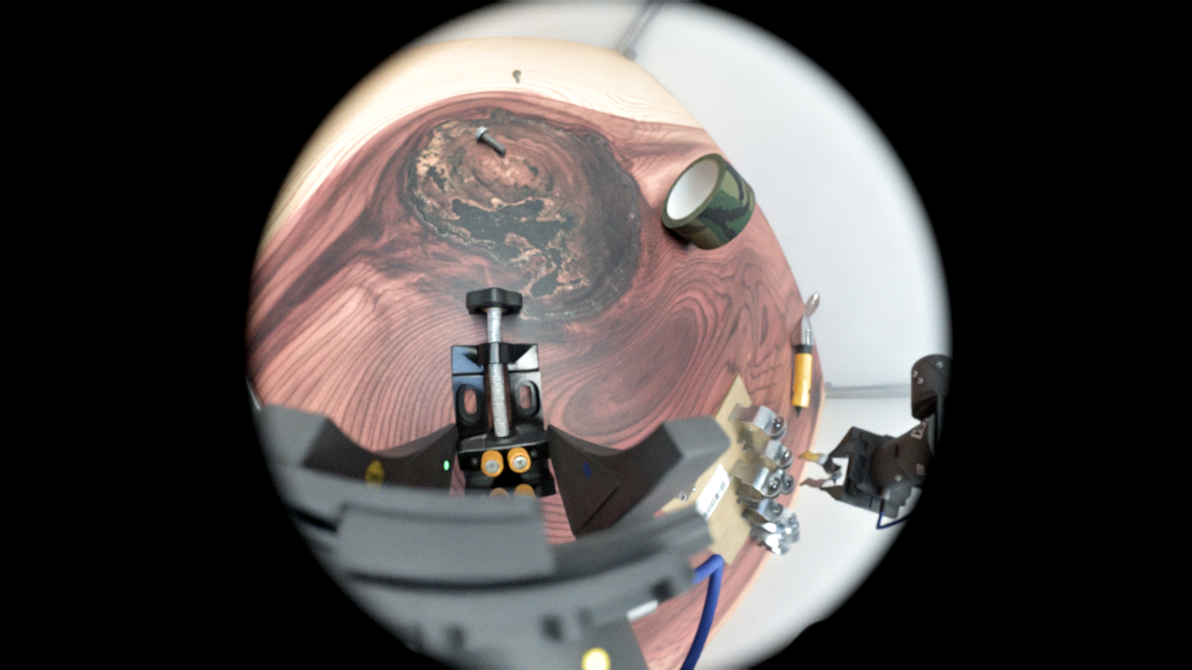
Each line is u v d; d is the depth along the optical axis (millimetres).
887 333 340
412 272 138
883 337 355
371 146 113
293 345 84
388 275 129
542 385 176
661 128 313
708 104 355
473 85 163
